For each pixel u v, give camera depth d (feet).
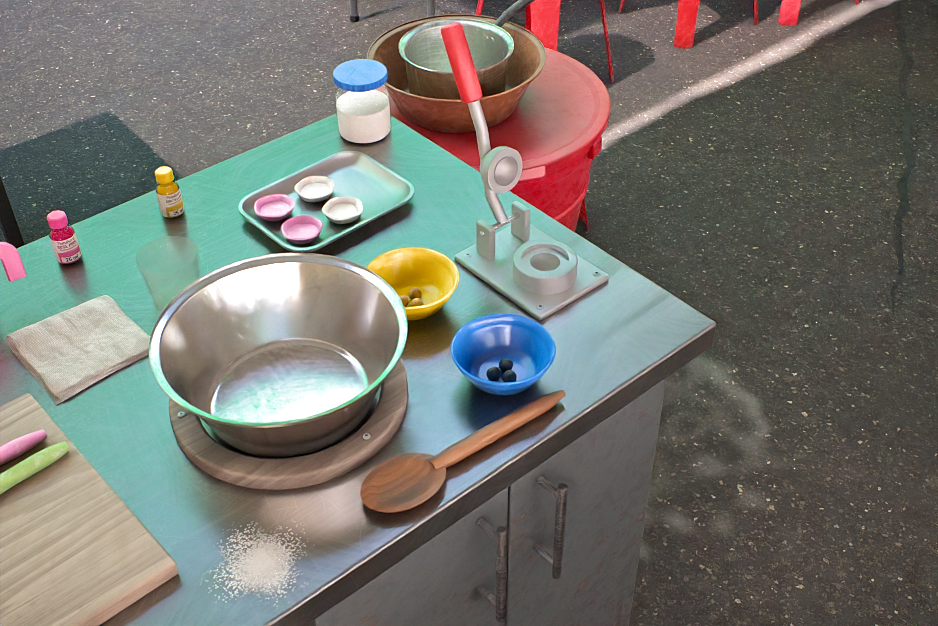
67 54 11.546
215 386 4.010
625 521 4.891
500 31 6.269
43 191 9.626
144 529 3.453
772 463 7.138
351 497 3.621
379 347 3.964
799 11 12.053
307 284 4.106
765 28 11.760
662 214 9.232
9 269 4.255
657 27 11.814
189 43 11.693
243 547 3.472
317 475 3.639
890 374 7.744
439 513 3.586
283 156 5.189
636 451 4.593
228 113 10.585
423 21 6.512
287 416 3.896
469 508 3.700
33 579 3.316
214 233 4.736
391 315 3.882
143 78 11.132
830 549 6.617
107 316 4.274
